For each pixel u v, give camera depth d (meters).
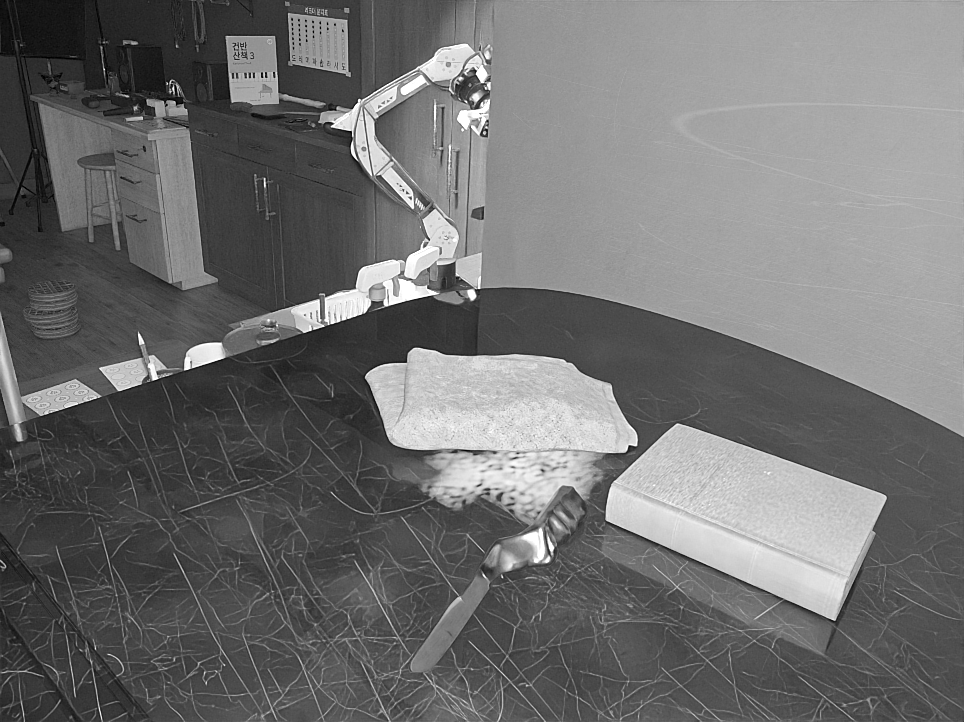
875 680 0.550
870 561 0.665
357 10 3.302
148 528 0.659
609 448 0.786
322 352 0.972
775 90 0.977
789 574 0.605
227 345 1.219
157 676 0.525
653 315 1.129
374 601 0.596
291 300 3.416
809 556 0.606
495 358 0.893
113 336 3.365
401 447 0.788
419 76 1.665
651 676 0.544
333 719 0.501
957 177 0.871
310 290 3.295
